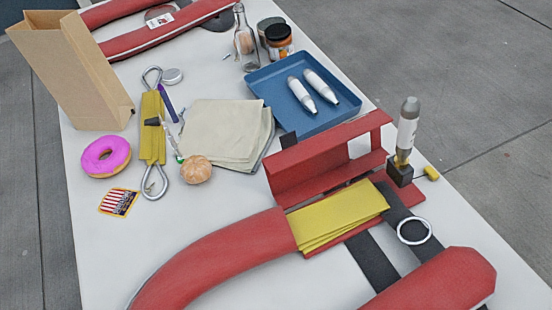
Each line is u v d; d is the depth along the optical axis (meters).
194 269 0.606
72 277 1.512
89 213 0.754
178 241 0.690
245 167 0.761
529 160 1.574
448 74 1.950
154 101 0.926
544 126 1.671
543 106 1.741
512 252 0.599
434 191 0.684
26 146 2.024
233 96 0.913
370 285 0.596
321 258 0.635
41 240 1.650
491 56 1.993
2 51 2.667
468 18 2.219
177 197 0.750
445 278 0.548
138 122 0.900
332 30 2.314
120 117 0.887
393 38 2.191
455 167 1.609
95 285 0.657
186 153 0.801
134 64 1.049
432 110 1.813
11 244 1.647
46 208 1.746
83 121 0.883
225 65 0.992
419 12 2.317
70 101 0.837
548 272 1.292
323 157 0.702
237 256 0.614
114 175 0.808
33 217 1.723
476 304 0.532
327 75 0.889
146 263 0.671
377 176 0.706
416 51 2.094
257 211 0.707
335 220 0.648
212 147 0.802
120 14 1.192
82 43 0.764
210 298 0.617
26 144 2.034
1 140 2.080
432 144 1.689
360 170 0.709
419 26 2.230
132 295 0.607
